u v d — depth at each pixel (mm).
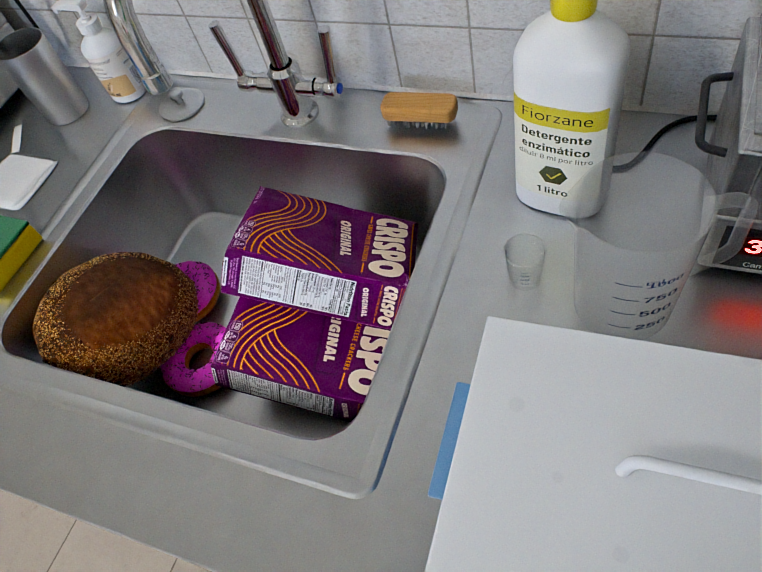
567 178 633
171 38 914
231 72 932
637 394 451
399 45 791
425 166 784
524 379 473
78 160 896
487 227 696
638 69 710
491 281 656
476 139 772
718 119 639
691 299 603
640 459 398
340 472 568
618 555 396
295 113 832
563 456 436
